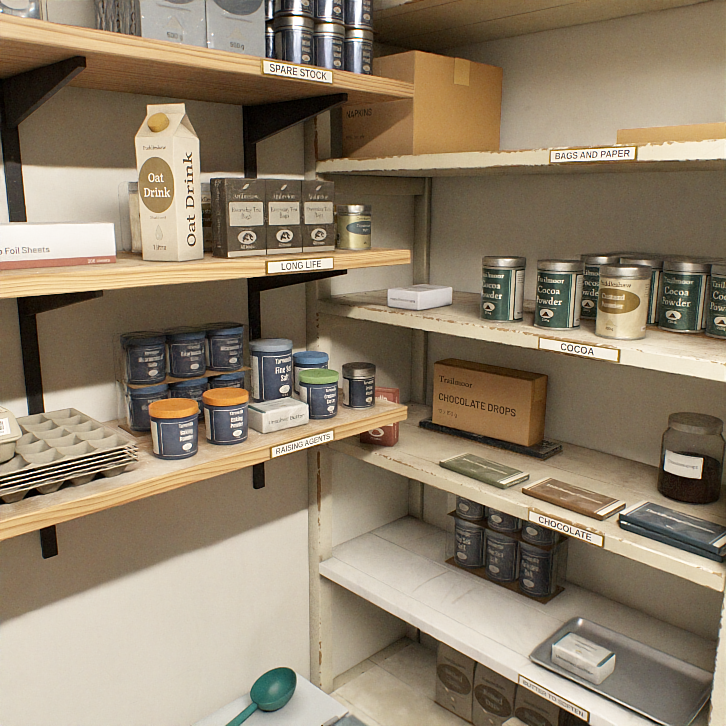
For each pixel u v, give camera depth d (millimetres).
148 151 1093
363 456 1628
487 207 1770
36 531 1343
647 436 1562
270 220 1235
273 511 1742
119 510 1455
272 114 1444
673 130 1087
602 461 1556
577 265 1268
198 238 1157
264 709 1663
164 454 1178
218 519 1631
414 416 1871
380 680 1972
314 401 1391
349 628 2005
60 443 1121
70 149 1275
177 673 1620
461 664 1805
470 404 1669
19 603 1343
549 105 1612
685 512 1304
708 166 1195
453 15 1435
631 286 1185
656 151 1063
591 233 1585
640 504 1269
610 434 1624
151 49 996
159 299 1442
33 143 1231
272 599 1786
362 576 1747
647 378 1543
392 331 1933
